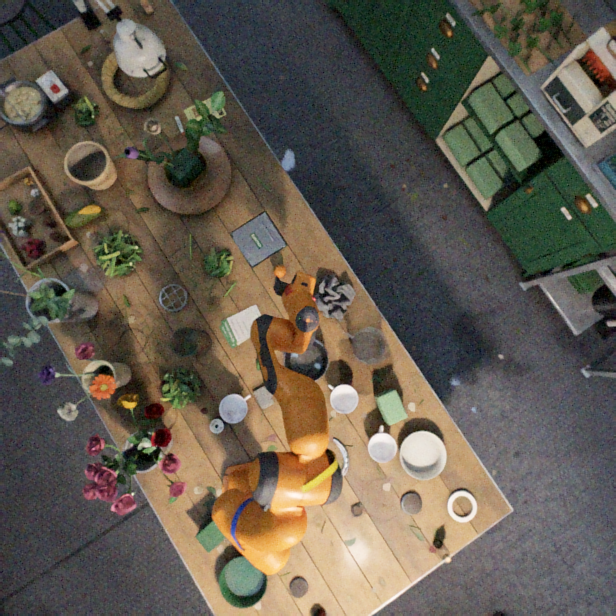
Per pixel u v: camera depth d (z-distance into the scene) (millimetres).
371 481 1381
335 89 2522
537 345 2350
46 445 2234
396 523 1366
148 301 1443
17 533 2177
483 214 2440
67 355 1415
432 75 2047
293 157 2464
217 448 1386
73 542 2176
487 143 2286
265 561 983
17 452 2227
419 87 2156
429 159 2476
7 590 2142
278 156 2463
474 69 1774
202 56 1560
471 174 2309
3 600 2136
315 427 820
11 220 1461
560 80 1485
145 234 1472
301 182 2445
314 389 898
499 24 1604
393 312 2359
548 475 2263
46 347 2298
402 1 1945
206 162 1427
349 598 1335
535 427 2294
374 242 2408
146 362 1415
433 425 1407
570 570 2205
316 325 1020
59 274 1449
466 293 2380
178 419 1395
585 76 1445
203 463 1379
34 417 2251
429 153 2481
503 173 2266
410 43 2057
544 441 2285
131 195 1489
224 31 2557
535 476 2261
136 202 1486
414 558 1354
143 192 1491
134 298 1443
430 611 2168
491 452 2273
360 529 1362
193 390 1402
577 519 2237
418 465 1386
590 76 1569
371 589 1339
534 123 1914
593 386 2327
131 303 1441
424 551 1357
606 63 1409
